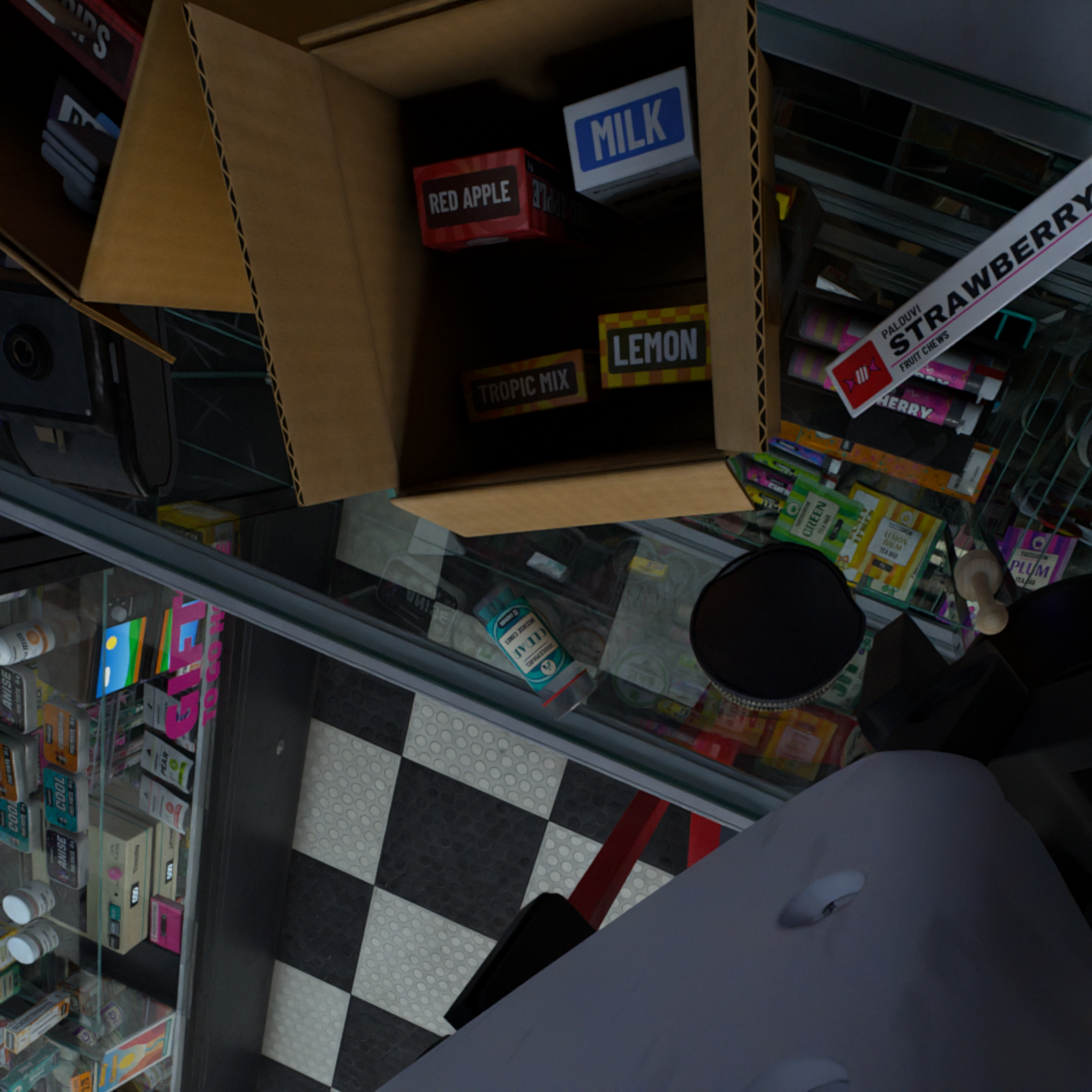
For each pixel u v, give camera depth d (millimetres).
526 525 414
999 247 360
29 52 429
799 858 63
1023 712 94
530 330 472
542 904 173
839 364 392
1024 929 50
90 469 542
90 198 378
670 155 331
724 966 55
